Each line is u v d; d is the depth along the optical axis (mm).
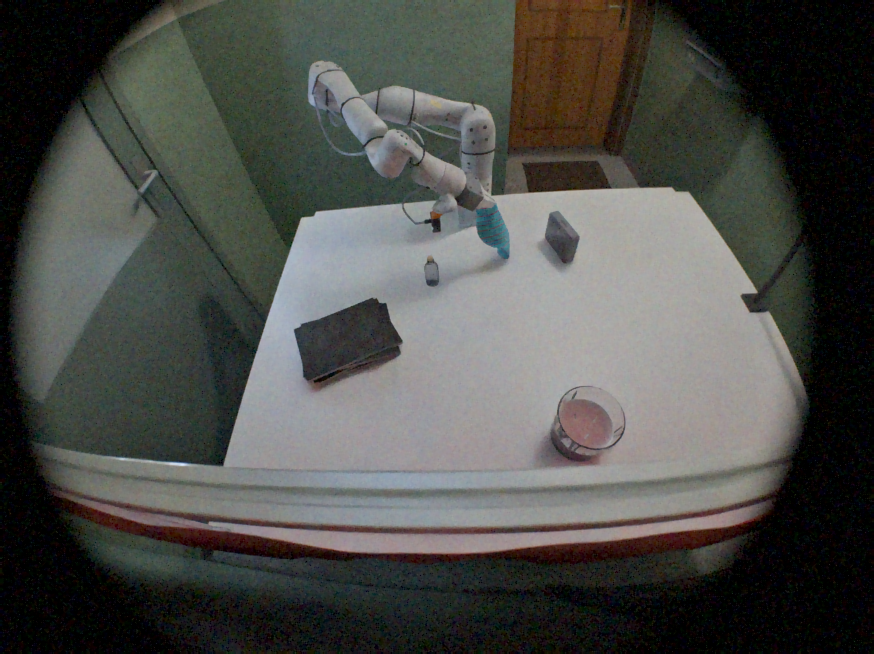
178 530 194
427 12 1130
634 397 754
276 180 1736
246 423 832
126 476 210
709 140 1599
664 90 1947
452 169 810
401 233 1177
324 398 848
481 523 172
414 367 869
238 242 1640
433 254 1099
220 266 1463
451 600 883
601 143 2740
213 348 1412
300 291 1073
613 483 174
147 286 1083
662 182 2112
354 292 1043
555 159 2703
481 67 1270
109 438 916
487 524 171
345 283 1070
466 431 760
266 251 1891
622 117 2414
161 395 1130
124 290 993
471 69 1279
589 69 2301
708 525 579
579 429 672
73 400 811
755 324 812
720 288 893
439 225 929
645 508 164
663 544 210
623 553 284
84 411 843
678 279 928
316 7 1126
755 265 1367
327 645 313
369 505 190
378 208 1281
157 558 880
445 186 817
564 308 919
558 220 976
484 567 1221
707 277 920
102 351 913
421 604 754
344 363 846
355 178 1706
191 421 1267
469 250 1090
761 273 1331
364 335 889
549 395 784
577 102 2502
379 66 1291
